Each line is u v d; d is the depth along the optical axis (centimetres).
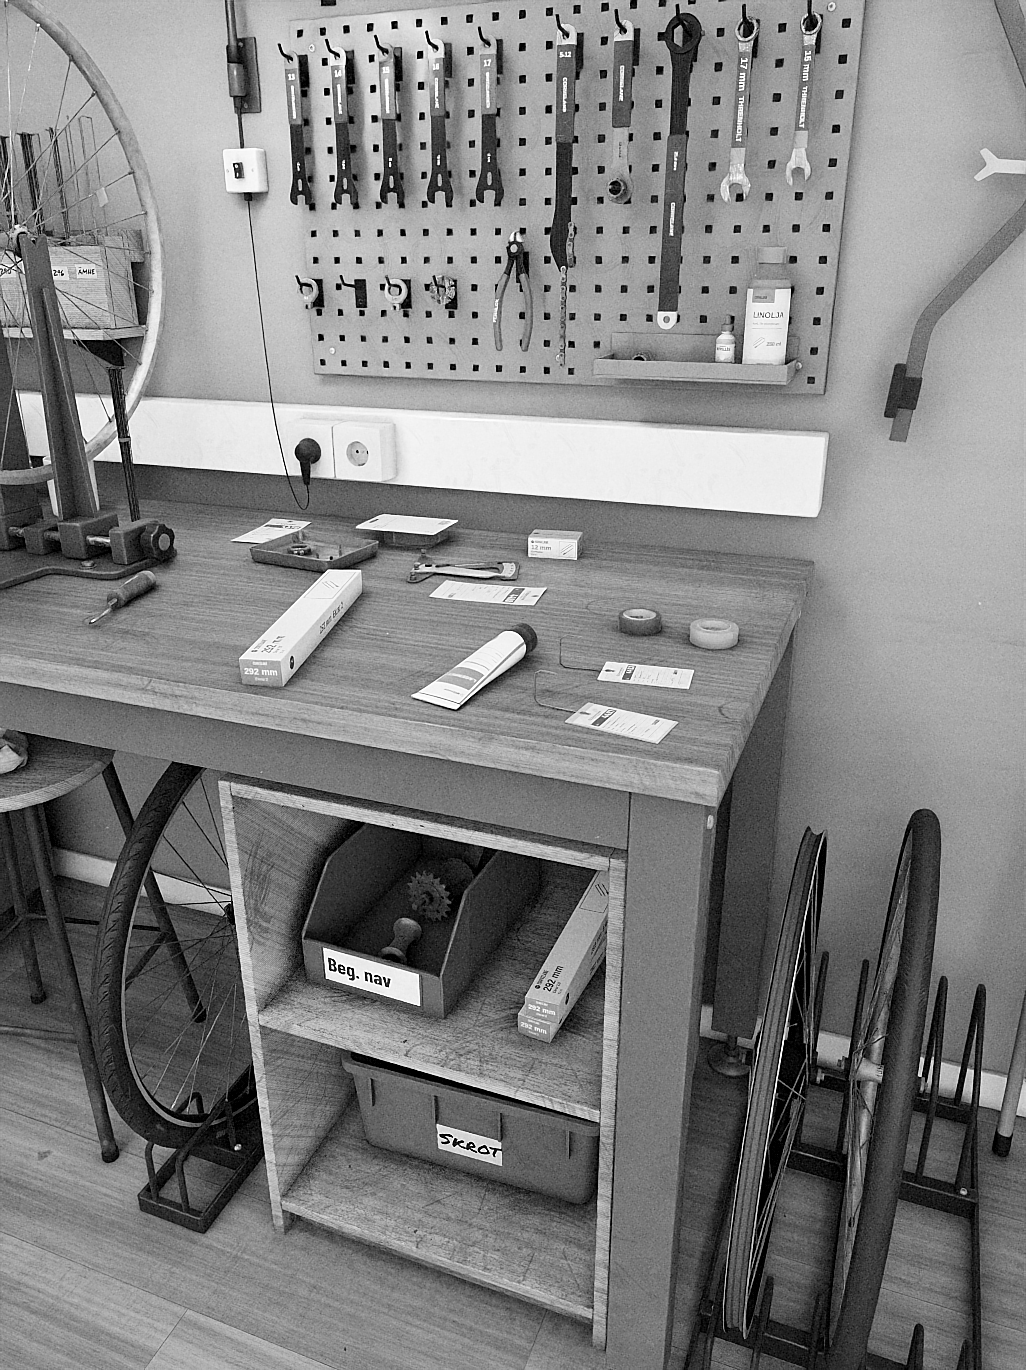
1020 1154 165.4
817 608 156.0
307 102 155.0
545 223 148.7
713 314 144.9
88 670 115.2
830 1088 178.2
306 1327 139.8
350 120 155.4
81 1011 158.9
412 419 163.0
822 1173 161.1
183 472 189.2
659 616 123.9
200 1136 153.6
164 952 214.3
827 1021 180.9
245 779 125.1
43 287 140.3
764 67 132.1
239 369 177.4
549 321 153.5
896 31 127.2
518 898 155.8
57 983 205.5
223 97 161.3
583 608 132.6
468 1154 151.9
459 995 139.9
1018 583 144.5
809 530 152.3
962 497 143.2
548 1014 130.9
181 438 180.1
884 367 141.0
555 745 96.8
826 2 127.3
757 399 148.5
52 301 142.0
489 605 133.9
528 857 157.2
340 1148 158.7
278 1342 137.9
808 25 128.6
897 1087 102.8
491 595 137.5
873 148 132.5
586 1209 148.3
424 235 157.6
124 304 173.3
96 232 168.3
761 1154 109.7
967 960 167.3
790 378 139.4
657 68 138.1
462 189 151.3
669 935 101.1
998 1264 147.6
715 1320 126.1
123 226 175.7
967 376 137.8
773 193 136.8
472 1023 135.6
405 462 166.1
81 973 208.3
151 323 168.1
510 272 149.9
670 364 140.6
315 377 172.7
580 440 154.4
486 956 147.1
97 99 169.2
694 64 134.8
